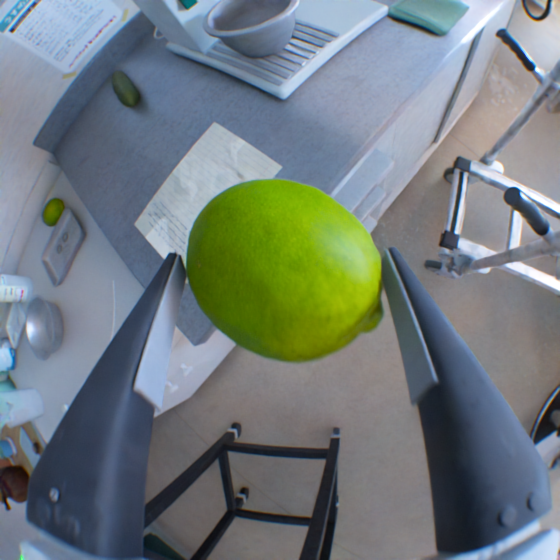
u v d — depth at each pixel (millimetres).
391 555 985
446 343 65
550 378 882
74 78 379
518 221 739
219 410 1235
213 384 1247
